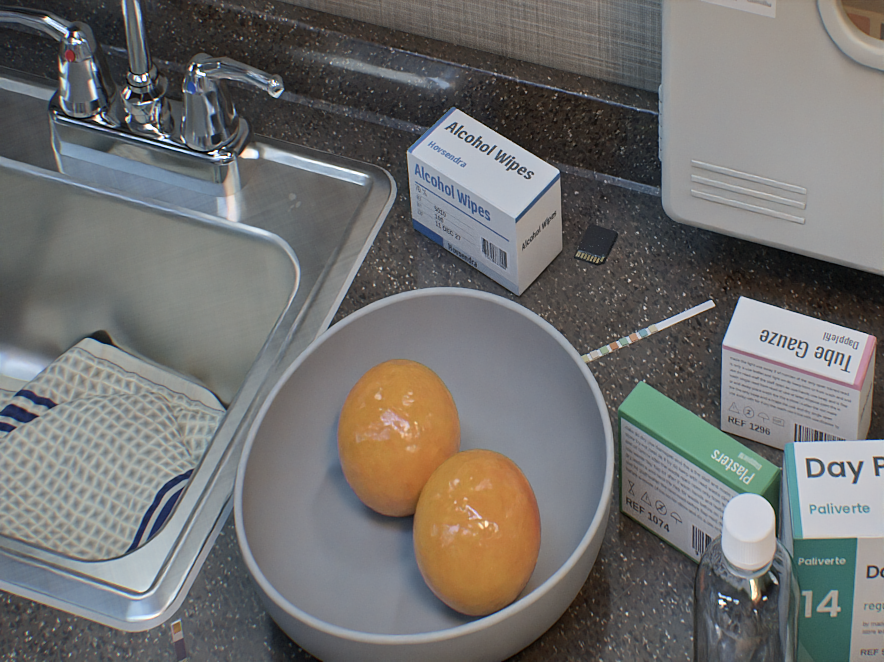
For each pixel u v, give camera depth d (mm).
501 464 1203
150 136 1503
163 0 1579
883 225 1301
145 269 1527
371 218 1476
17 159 1536
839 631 1179
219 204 1495
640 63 1465
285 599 1167
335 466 1303
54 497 1492
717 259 1442
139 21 1474
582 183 1501
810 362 1279
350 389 1321
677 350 1383
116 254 1531
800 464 1176
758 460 1211
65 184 1521
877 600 1166
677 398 1353
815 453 1181
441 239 1455
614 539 1274
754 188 1325
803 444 1186
